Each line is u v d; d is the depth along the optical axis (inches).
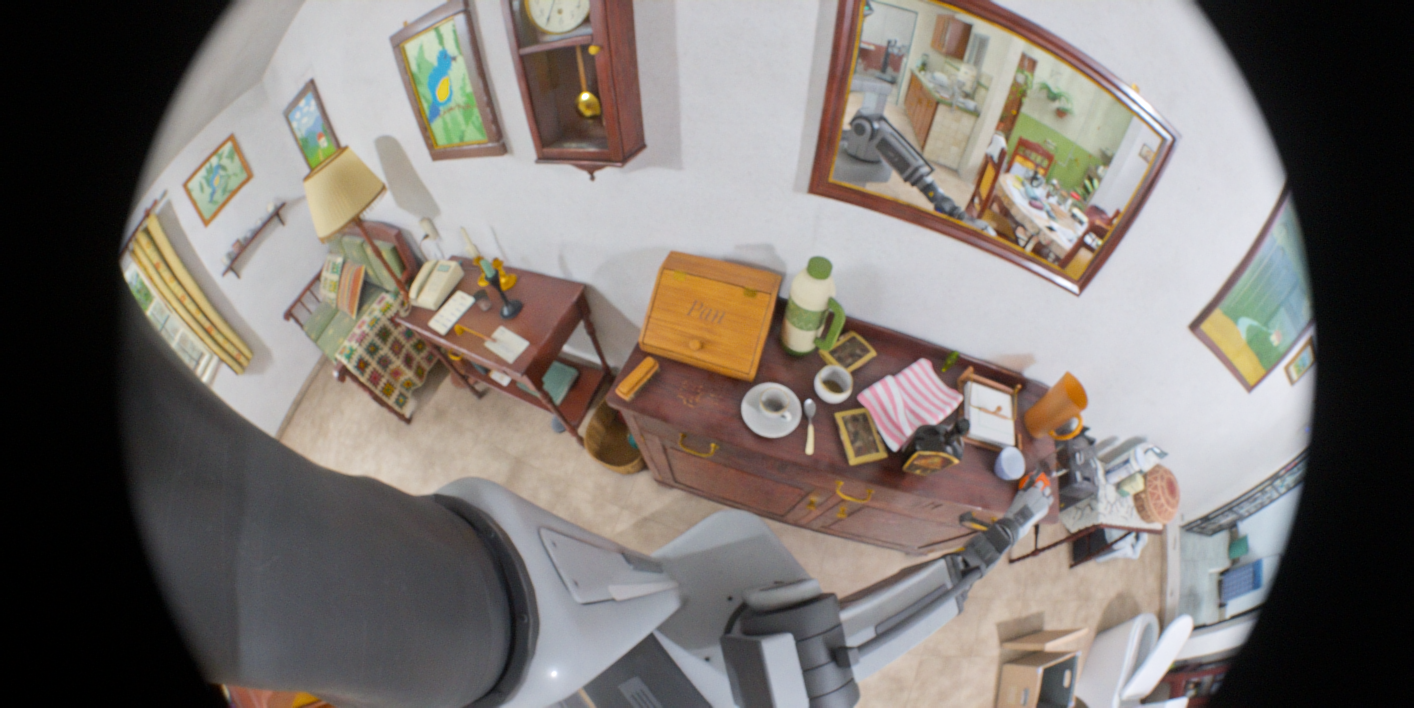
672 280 34.83
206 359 29.23
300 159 43.66
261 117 25.81
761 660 10.01
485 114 28.46
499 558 2.98
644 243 40.18
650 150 29.93
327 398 68.34
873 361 36.54
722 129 26.32
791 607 12.23
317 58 19.87
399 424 66.03
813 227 31.36
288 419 61.85
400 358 59.44
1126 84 7.84
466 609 2.01
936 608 12.23
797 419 32.08
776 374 35.58
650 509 59.61
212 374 31.29
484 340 43.50
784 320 34.99
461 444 64.62
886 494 31.93
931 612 12.03
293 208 50.29
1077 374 29.79
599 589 4.71
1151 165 10.45
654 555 19.10
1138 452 27.51
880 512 37.70
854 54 17.51
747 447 31.34
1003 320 30.10
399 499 2.09
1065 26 8.38
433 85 26.22
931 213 24.90
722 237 36.00
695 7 18.00
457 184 40.33
